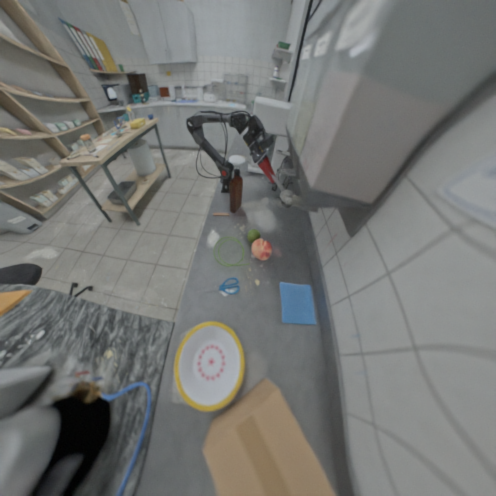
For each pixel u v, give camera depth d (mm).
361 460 246
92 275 1313
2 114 1393
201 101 2411
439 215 182
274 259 652
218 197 842
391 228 285
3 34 1345
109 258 1449
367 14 141
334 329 446
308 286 582
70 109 1784
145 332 436
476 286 142
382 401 236
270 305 539
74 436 221
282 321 510
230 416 297
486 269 138
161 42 1662
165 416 327
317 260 593
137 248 1566
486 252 139
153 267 1470
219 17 1619
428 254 199
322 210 616
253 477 196
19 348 341
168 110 2340
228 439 226
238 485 188
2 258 1253
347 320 399
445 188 172
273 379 413
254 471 201
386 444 210
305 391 400
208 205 2080
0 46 1425
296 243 719
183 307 497
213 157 738
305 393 397
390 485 201
